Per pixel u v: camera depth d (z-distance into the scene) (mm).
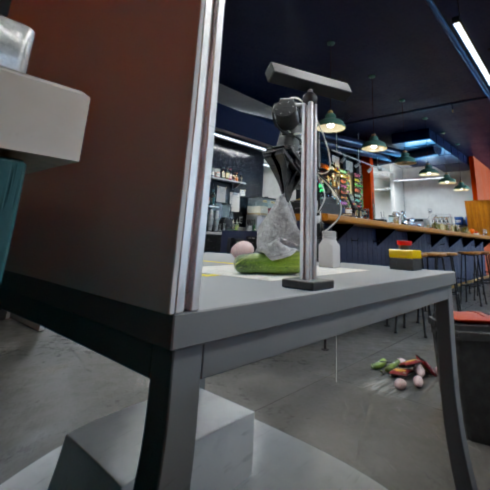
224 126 5631
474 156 10389
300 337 498
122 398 1942
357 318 618
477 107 6704
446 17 4079
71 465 884
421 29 4322
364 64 5201
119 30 566
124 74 520
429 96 6272
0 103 150
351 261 3858
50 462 1105
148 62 481
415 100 6463
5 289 687
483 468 1547
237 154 6430
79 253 488
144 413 1009
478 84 5747
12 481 1080
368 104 6709
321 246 1013
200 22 424
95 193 496
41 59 819
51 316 538
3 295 685
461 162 10052
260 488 960
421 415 1871
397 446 1592
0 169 148
